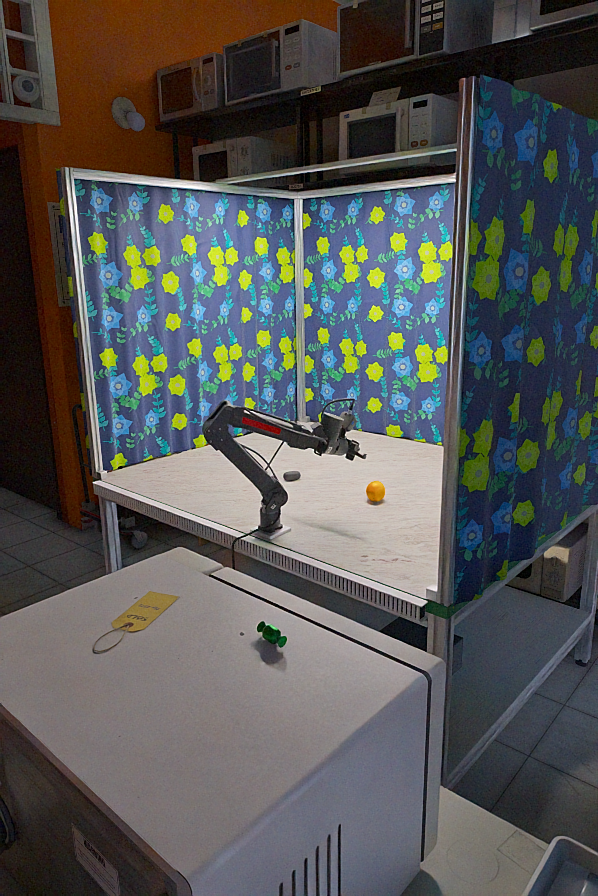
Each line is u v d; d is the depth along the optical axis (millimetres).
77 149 3501
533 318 1529
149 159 3848
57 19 3310
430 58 2682
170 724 592
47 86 3302
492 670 2095
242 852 474
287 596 820
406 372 2858
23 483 4430
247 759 548
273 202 2941
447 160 2838
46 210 3426
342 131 2986
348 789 573
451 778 1682
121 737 577
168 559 929
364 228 2824
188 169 4072
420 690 647
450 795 839
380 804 623
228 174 3461
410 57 2694
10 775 636
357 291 2926
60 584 3225
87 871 548
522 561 1805
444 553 1459
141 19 3665
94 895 550
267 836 494
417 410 2836
